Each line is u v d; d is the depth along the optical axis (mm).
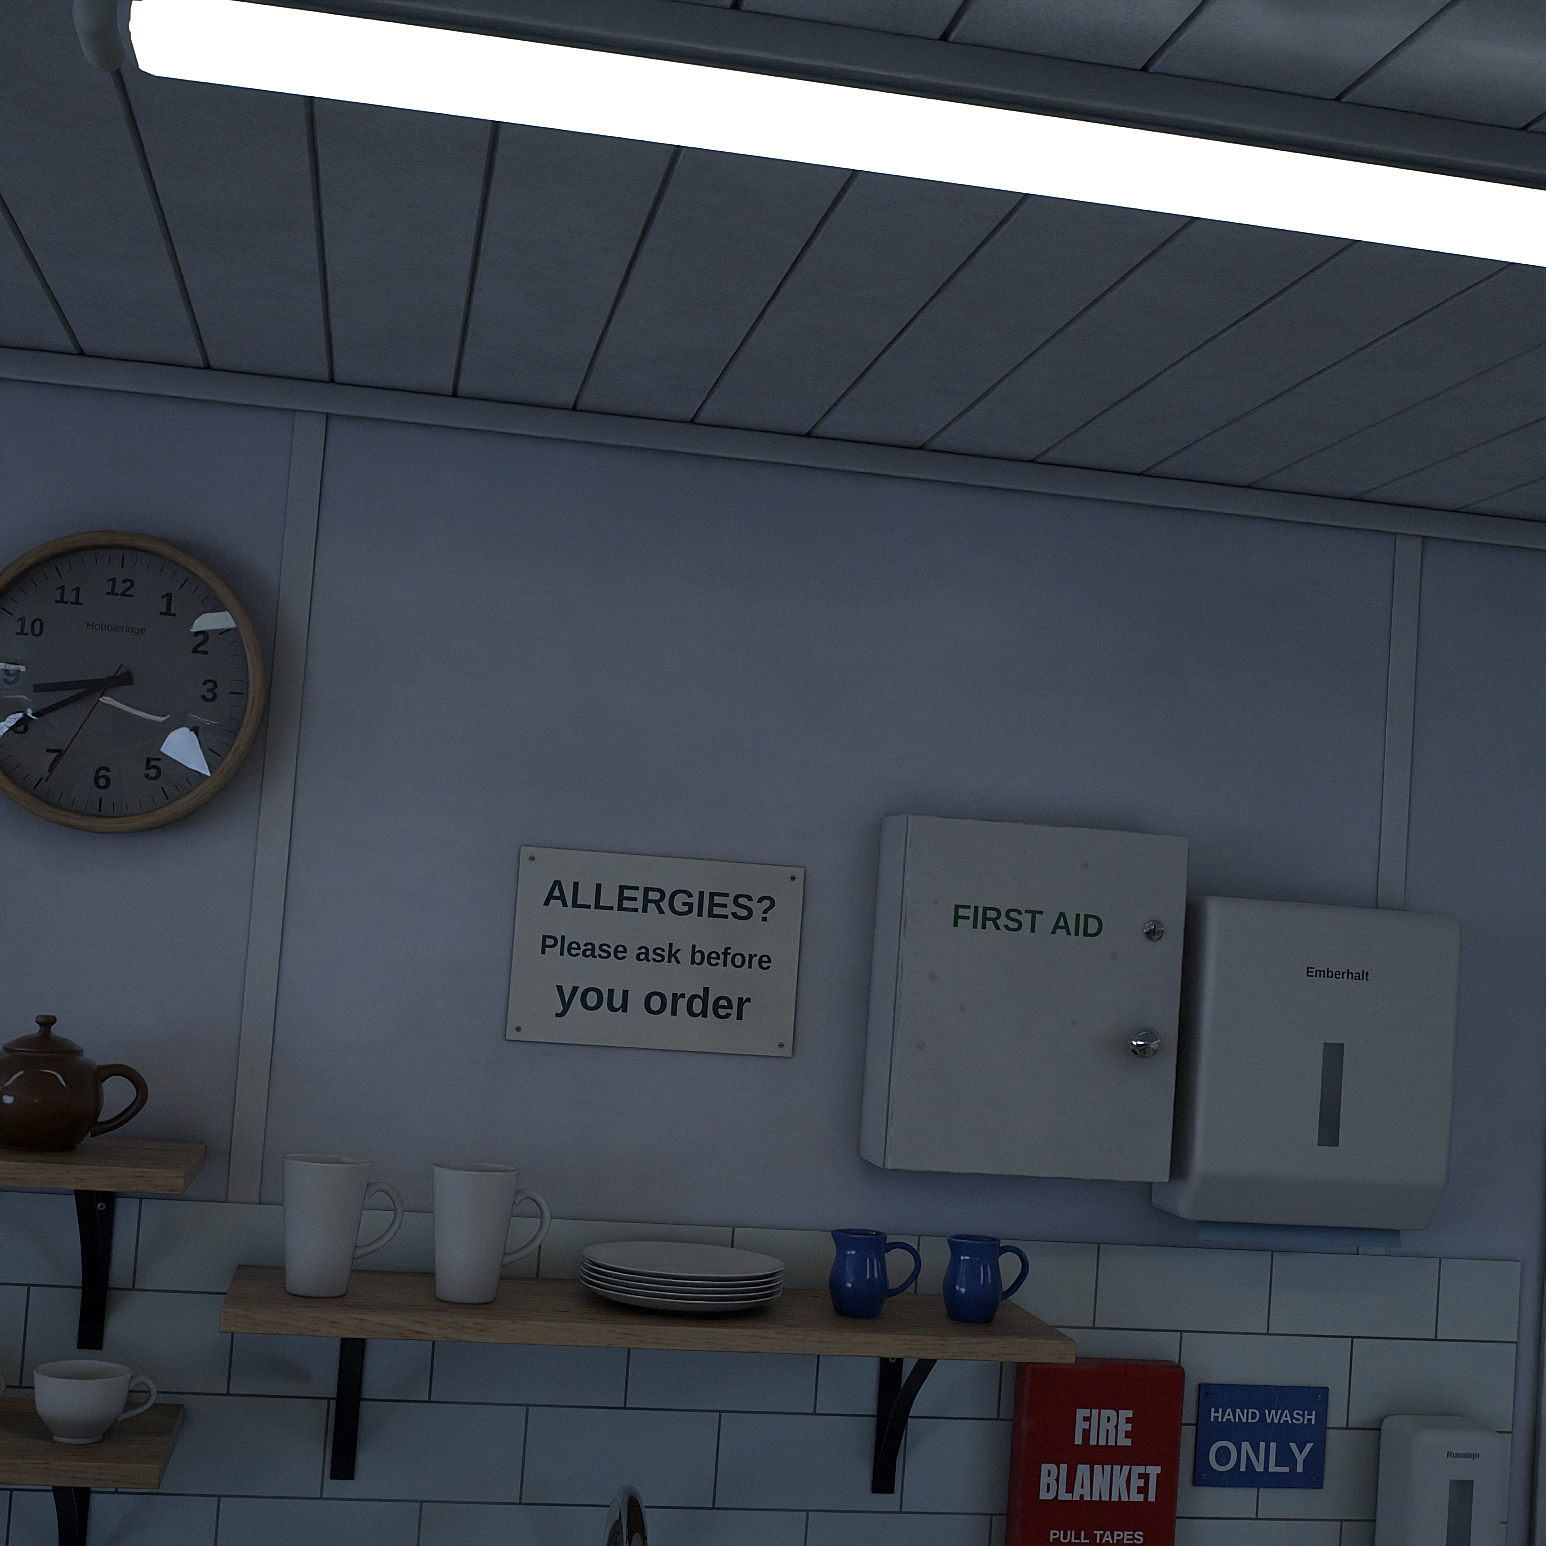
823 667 2292
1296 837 2381
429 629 2217
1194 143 1290
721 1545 2216
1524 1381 2397
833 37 1247
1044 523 2346
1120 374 1961
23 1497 2093
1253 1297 2337
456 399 2223
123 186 1628
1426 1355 2371
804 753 2283
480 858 2214
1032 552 2342
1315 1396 2340
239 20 1187
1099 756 2344
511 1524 2178
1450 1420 2331
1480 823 2423
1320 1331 2349
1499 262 1578
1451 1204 2392
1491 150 1322
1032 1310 2290
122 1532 2108
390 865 2197
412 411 2214
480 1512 2173
